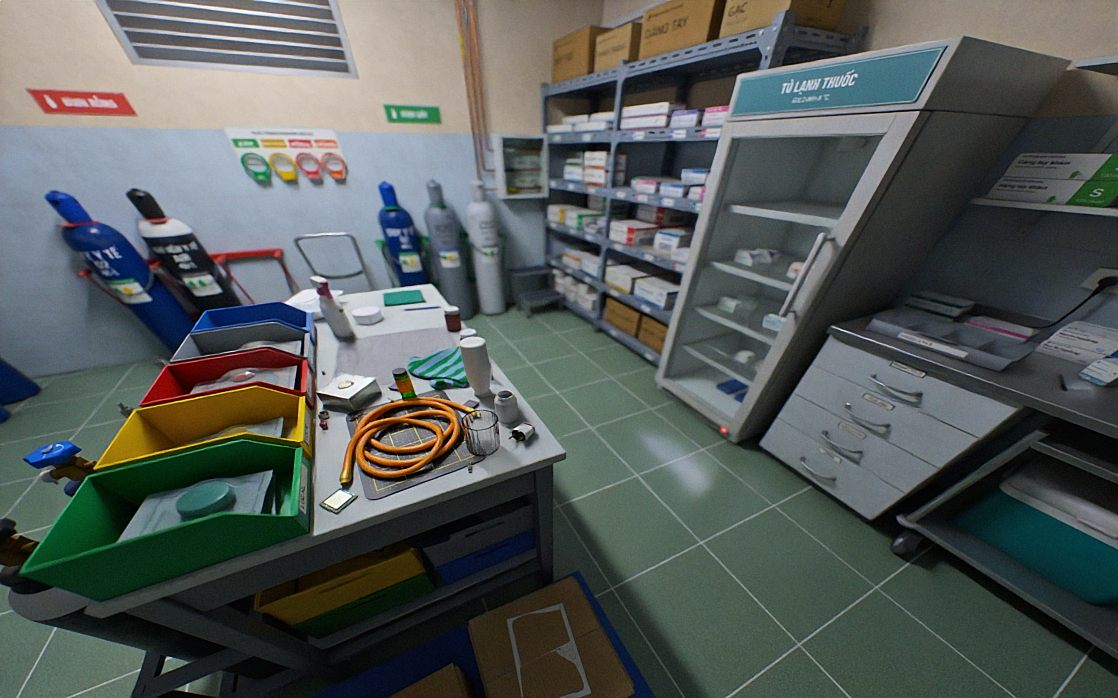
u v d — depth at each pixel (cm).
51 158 184.3
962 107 92.7
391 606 99.9
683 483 163.7
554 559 133.3
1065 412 85.5
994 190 105.2
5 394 208.4
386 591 92.1
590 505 153.5
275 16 188.0
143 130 191.1
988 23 112.1
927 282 144.3
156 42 180.3
